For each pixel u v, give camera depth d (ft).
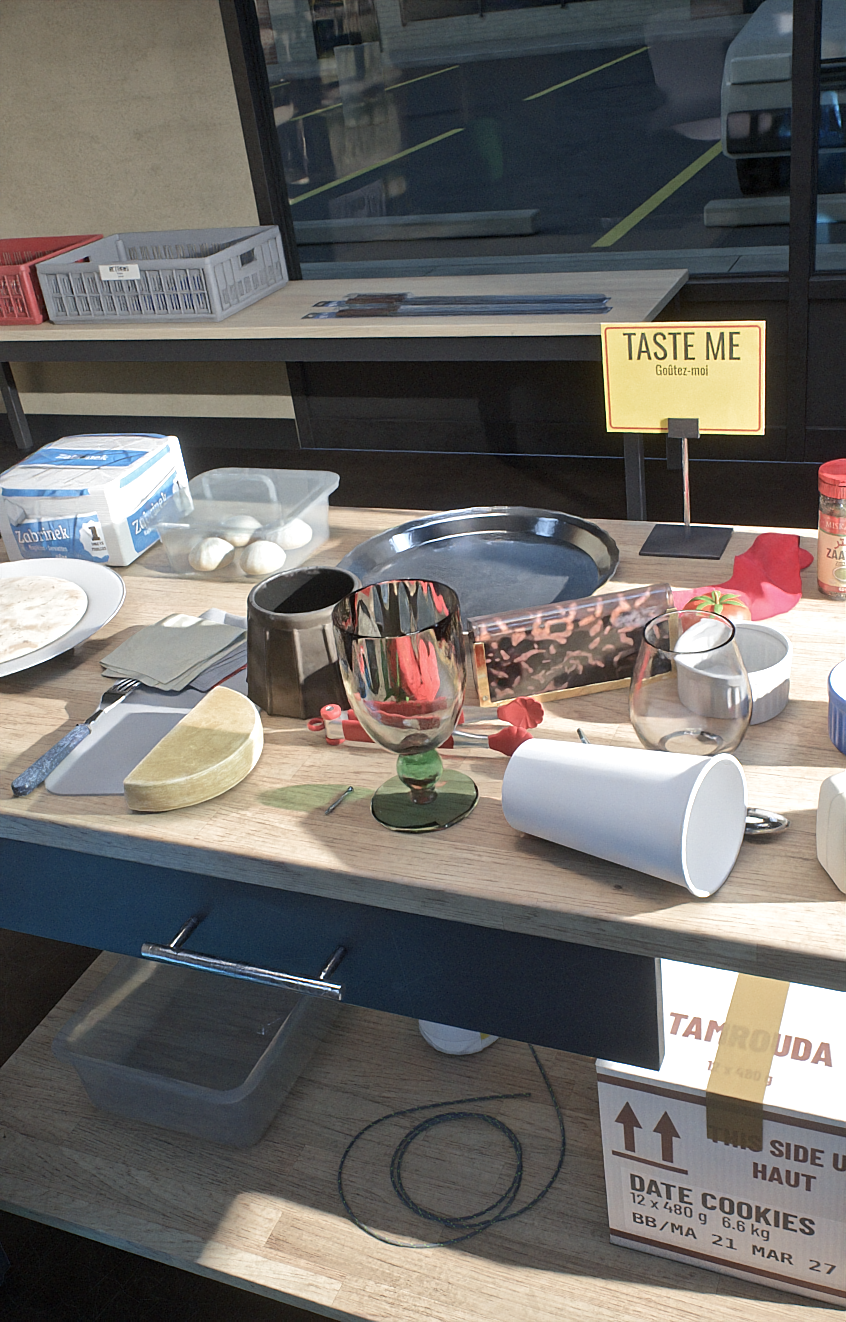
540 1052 4.769
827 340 10.848
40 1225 5.219
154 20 11.632
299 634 3.315
